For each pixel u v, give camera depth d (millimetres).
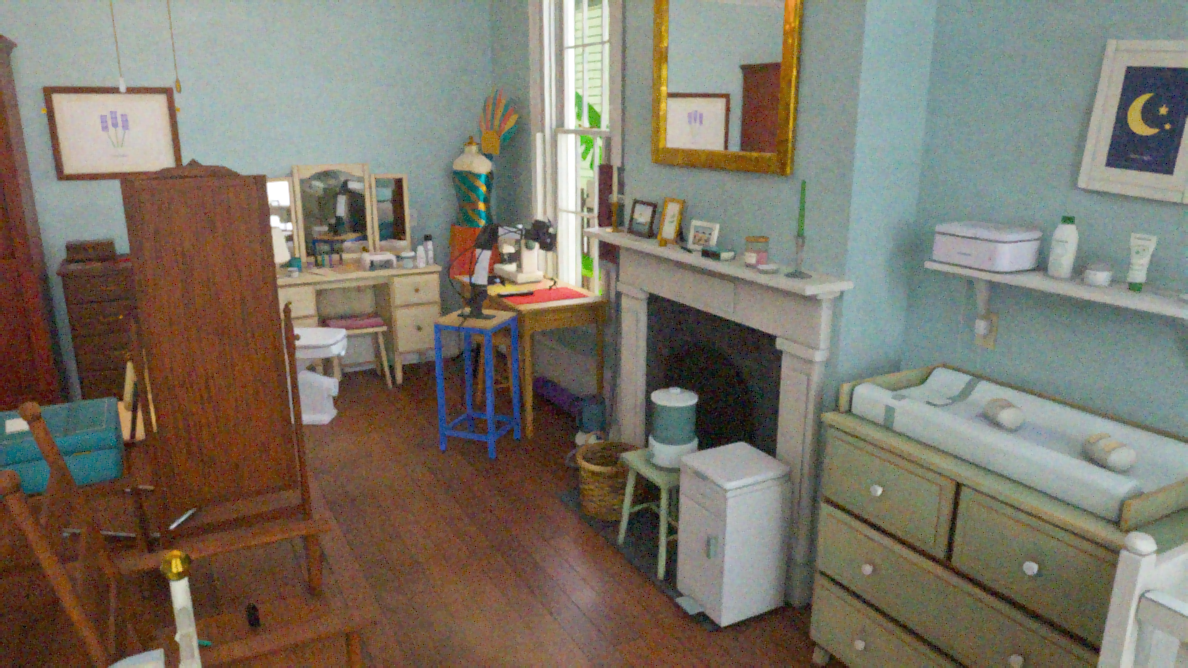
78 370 4594
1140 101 2079
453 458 4321
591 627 2900
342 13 5234
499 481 4052
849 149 2585
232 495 3272
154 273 2958
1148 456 2037
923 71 2622
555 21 5004
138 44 4757
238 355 3161
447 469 4188
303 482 3394
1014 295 2480
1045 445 2130
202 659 1715
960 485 2091
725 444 3320
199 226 2992
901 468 2227
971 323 2625
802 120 2749
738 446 3030
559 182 5219
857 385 2495
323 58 5244
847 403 2493
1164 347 2122
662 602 3048
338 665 2027
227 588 3134
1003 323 2524
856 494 2388
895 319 2829
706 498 2848
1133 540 1452
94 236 4879
